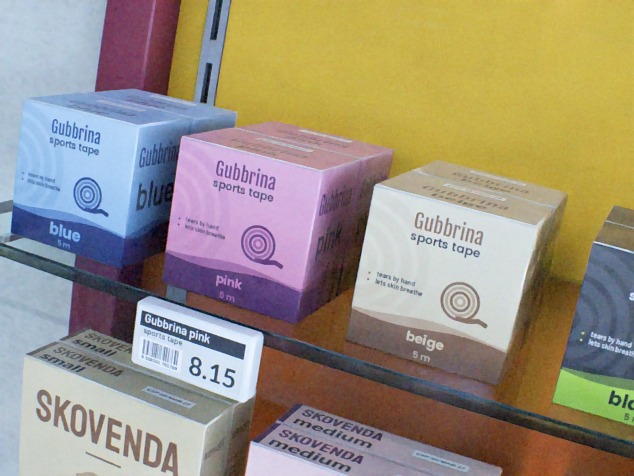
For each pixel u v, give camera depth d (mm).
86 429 532
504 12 641
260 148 478
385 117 686
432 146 677
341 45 688
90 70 796
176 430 508
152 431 514
